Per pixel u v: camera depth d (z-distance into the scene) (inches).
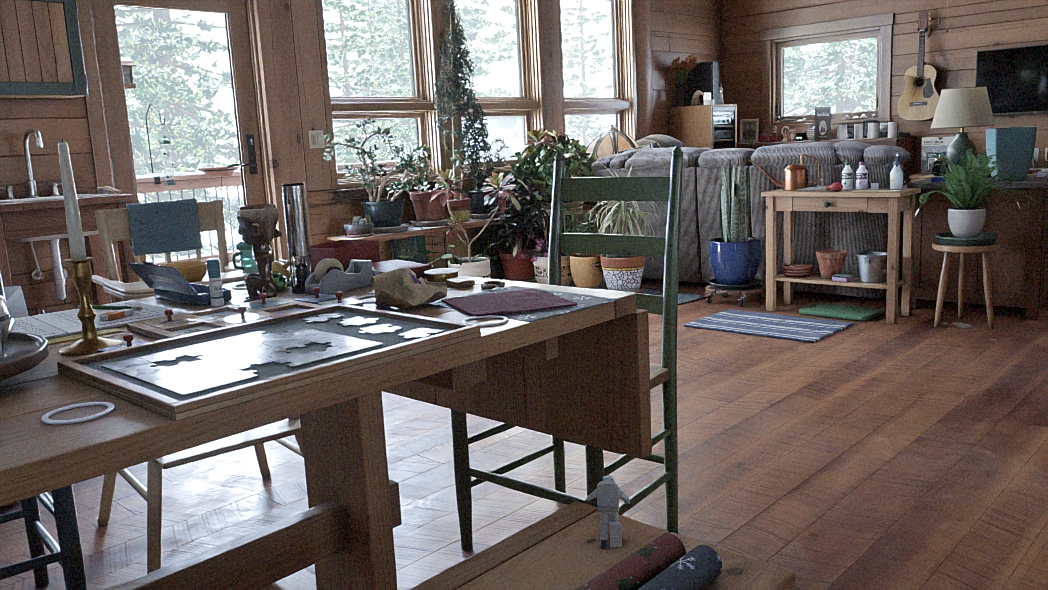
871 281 183.75
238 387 41.75
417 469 112.10
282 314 62.73
